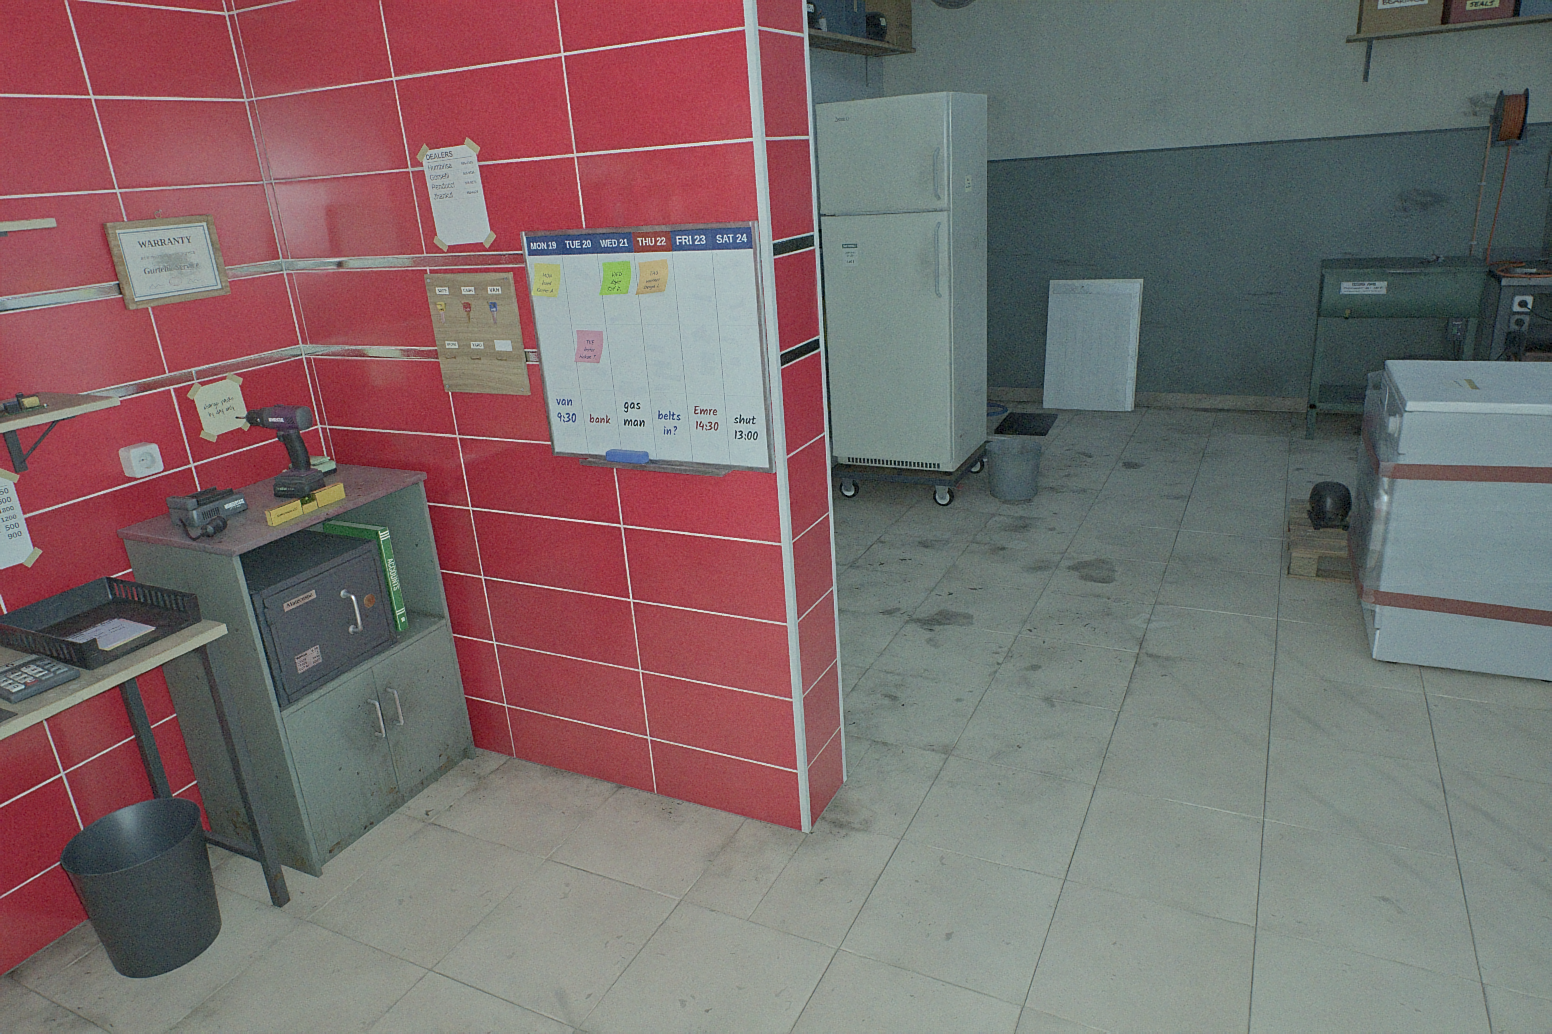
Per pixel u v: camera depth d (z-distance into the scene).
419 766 2.810
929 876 2.382
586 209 2.253
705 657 2.528
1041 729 2.943
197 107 2.506
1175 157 5.844
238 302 2.650
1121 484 4.962
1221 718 2.931
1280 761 2.713
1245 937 2.132
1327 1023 1.915
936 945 2.174
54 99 2.219
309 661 2.466
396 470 2.751
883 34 5.840
